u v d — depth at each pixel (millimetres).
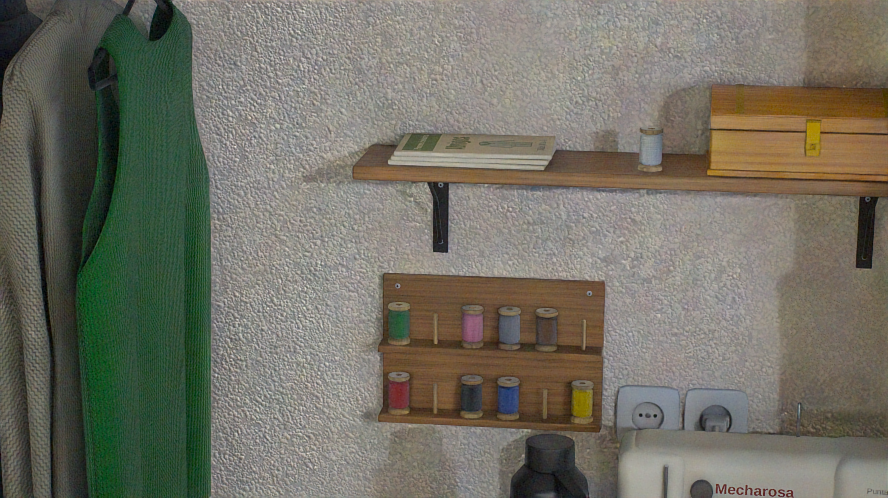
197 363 2444
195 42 2496
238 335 2581
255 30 2482
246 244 2550
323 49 2476
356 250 2532
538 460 2167
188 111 2341
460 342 2518
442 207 2497
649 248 2480
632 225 2476
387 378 2554
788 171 2292
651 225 2473
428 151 2346
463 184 2493
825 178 2285
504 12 2434
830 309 2467
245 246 2551
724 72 2415
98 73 2059
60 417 2109
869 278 2451
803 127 2277
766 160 2292
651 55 2422
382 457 2594
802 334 2480
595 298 2491
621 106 2442
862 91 2306
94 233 2064
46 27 2076
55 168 2078
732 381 2506
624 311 2504
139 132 2125
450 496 2594
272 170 2522
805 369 2490
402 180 2347
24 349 2039
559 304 2499
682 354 2507
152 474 2271
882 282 2450
